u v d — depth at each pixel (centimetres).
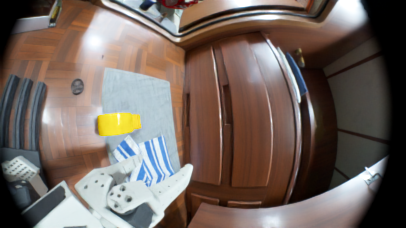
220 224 15.5
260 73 31.2
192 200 36.9
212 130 39.2
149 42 31.6
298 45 26.6
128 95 25.0
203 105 43.3
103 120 12.6
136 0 28.9
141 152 25.6
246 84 34.3
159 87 37.2
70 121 8.1
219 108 39.3
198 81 46.8
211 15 36.1
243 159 30.4
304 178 30.4
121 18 16.1
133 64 26.1
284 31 22.8
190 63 52.0
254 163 27.7
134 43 25.1
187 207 39.1
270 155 24.9
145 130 29.7
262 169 25.2
